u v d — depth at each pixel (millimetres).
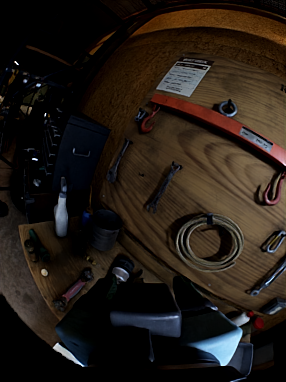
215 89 447
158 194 477
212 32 569
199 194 473
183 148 498
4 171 643
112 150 864
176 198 506
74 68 715
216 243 443
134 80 825
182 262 492
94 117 1005
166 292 51
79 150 576
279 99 345
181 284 110
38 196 415
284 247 338
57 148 468
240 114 414
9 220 446
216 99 447
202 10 571
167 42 728
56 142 487
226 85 429
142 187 566
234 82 415
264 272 358
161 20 796
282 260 333
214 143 454
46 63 468
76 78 818
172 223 511
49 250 297
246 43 480
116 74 940
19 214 639
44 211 476
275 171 370
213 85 449
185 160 494
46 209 488
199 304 59
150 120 559
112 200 643
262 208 386
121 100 862
